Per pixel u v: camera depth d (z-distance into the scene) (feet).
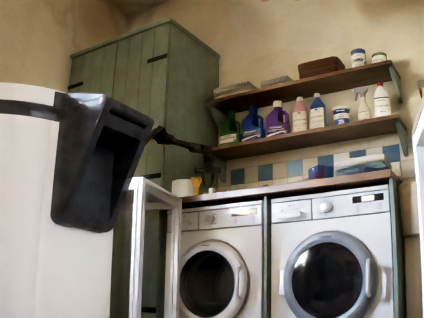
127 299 9.235
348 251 7.172
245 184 10.740
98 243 2.237
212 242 8.457
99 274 2.219
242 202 8.491
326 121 9.657
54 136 2.127
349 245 7.128
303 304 7.351
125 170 2.233
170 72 10.241
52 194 2.062
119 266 9.541
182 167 10.132
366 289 6.679
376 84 9.669
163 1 13.593
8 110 2.068
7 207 1.960
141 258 7.094
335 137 9.561
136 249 7.071
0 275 1.880
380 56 9.162
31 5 11.201
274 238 7.998
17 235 1.946
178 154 10.079
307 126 9.793
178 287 8.303
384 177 7.037
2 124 2.047
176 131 10.132
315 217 7.688
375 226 7.135
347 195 7.489
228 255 8.201
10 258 1.911
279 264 7.832
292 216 7.816
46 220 2.023
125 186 2.229
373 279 6.842
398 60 9.518
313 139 9.705
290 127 10.521
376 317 6.767
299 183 7.767
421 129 3.600
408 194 7.066
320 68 9.664
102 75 11.229
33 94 2.121
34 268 1.945
